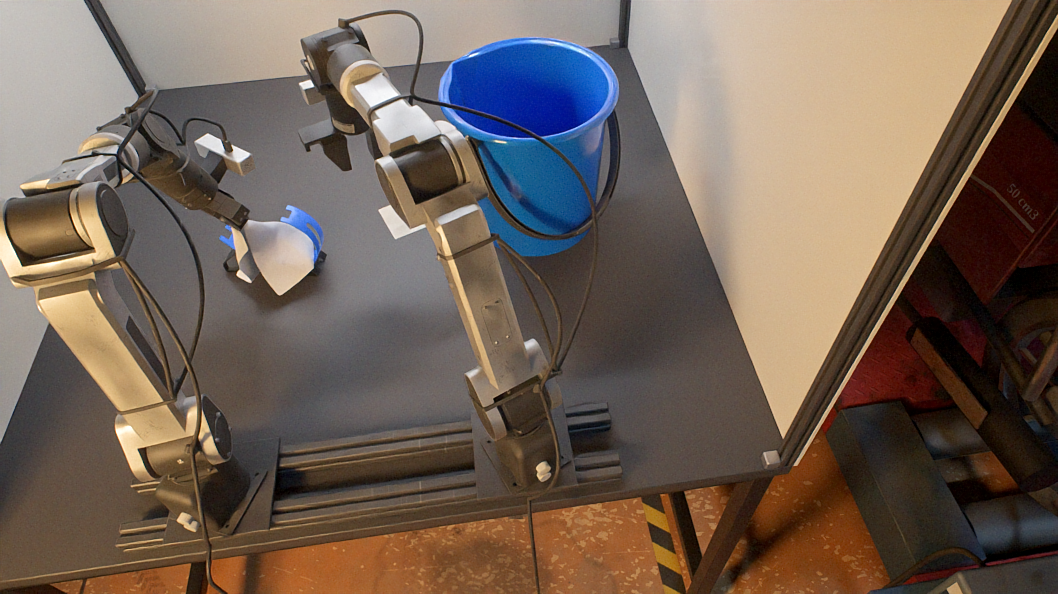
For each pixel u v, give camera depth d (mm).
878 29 611
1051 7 420
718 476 917
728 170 1029
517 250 1168
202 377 1038
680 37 1179
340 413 993
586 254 1176
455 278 707
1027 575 755
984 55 462
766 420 968
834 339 764
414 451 938
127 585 1639
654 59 1363
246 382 1030
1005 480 1746
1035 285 1491
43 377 1045
